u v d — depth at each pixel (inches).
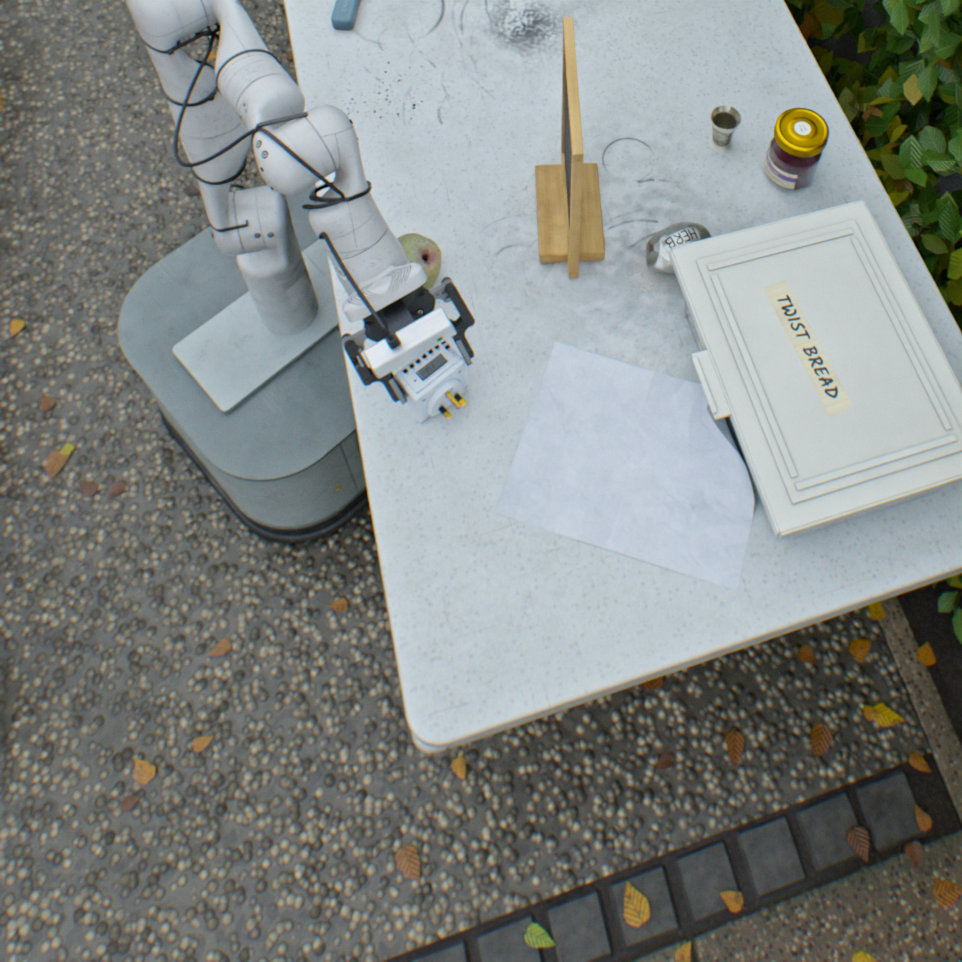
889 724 71.32
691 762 69.54
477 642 46.70
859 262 54.01
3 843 65.13
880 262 54.16
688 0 70.12
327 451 68.50
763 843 67.15
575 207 51.77
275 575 74.98
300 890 64.51
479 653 46.44
